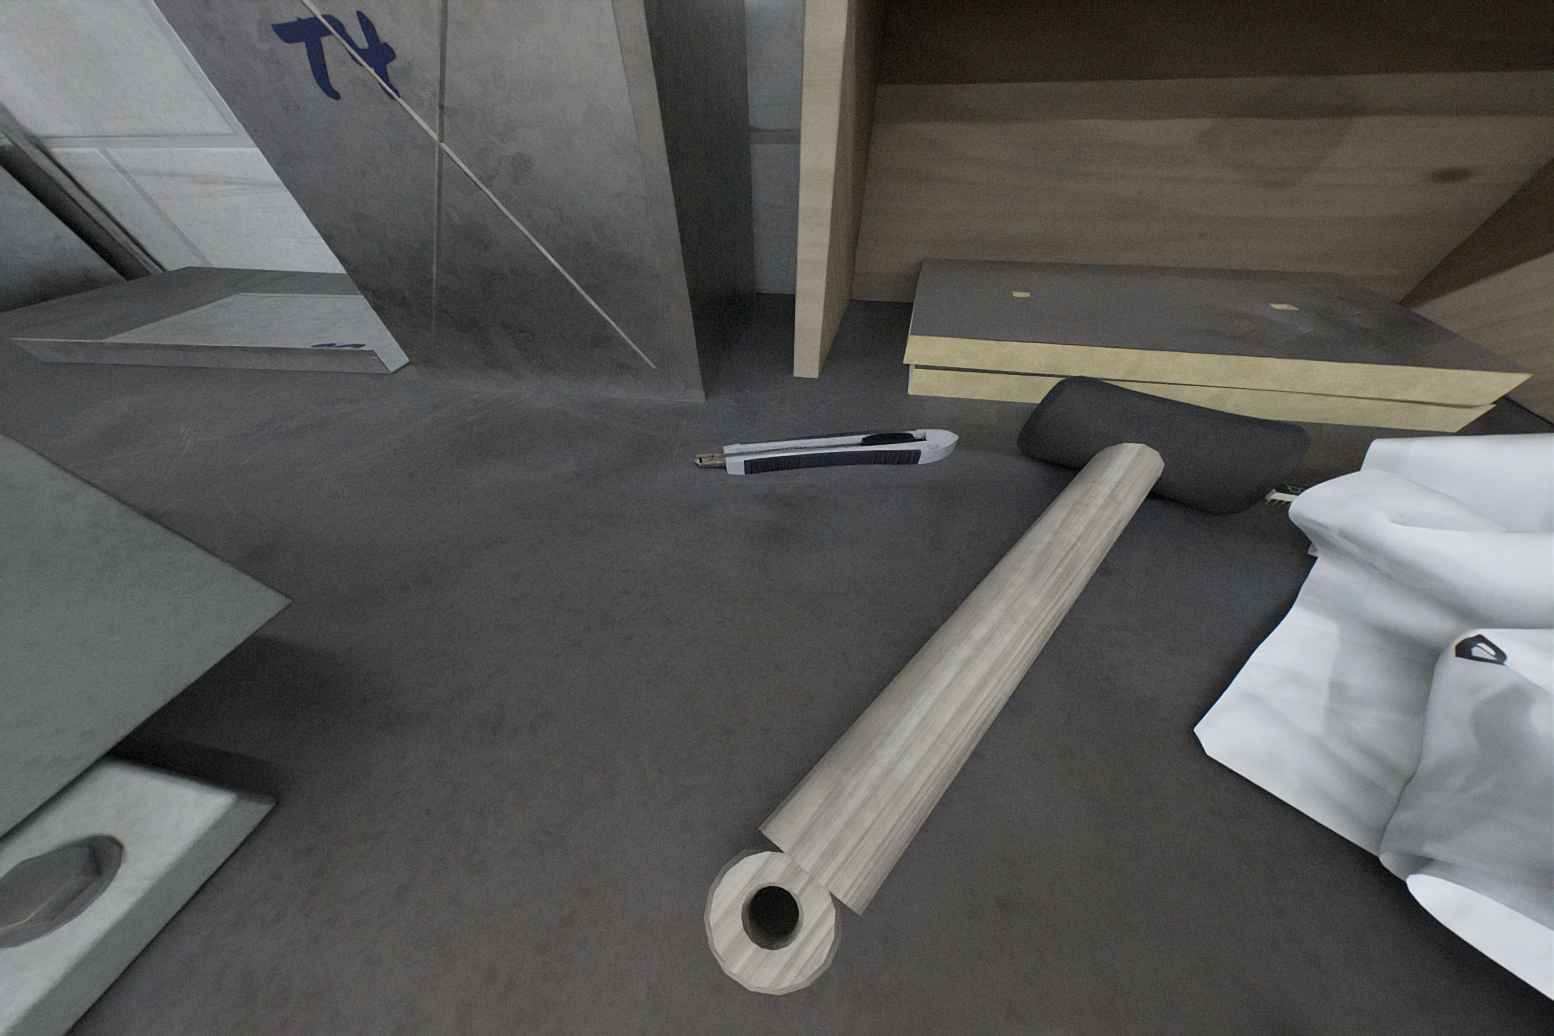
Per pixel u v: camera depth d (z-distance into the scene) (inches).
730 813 5.89
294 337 17.64
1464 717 5.43
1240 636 7.61
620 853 5.60
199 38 8.48
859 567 8.84
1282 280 15.21
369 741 6.62
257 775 6.32
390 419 13.17
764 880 4.63
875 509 10.03
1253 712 6.49
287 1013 4.67
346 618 8.19
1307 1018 4.52
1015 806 5.89
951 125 14.76
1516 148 12.91
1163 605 8.08
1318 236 15.18
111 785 5.60
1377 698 6.62
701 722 6.74
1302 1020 4.52
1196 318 12.96
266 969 4.91
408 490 10.80
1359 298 13.88
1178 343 11.78
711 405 13.43
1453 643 6.05
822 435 11.39
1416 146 13.23
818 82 9.13
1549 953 4.46
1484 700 5.32
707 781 6.16
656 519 9.92
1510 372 10.38
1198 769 6.16
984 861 5.48
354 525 9.95
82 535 5.17
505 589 8.60
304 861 5.60
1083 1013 4.58
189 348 15.23
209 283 23.17
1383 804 5.75
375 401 13.96
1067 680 7.11
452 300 12.04
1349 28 11.87
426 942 5.04
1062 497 8.46
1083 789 6.01
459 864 5.55
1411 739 6.25
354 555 9.30
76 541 5.14
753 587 8.53
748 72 15.67
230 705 7.05
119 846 5.14
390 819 5.90
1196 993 4.66
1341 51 12.18
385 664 7.51
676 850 5.61
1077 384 9.78
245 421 13.23
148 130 21.06
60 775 5.36
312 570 9.03
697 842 5.67
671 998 4.70
